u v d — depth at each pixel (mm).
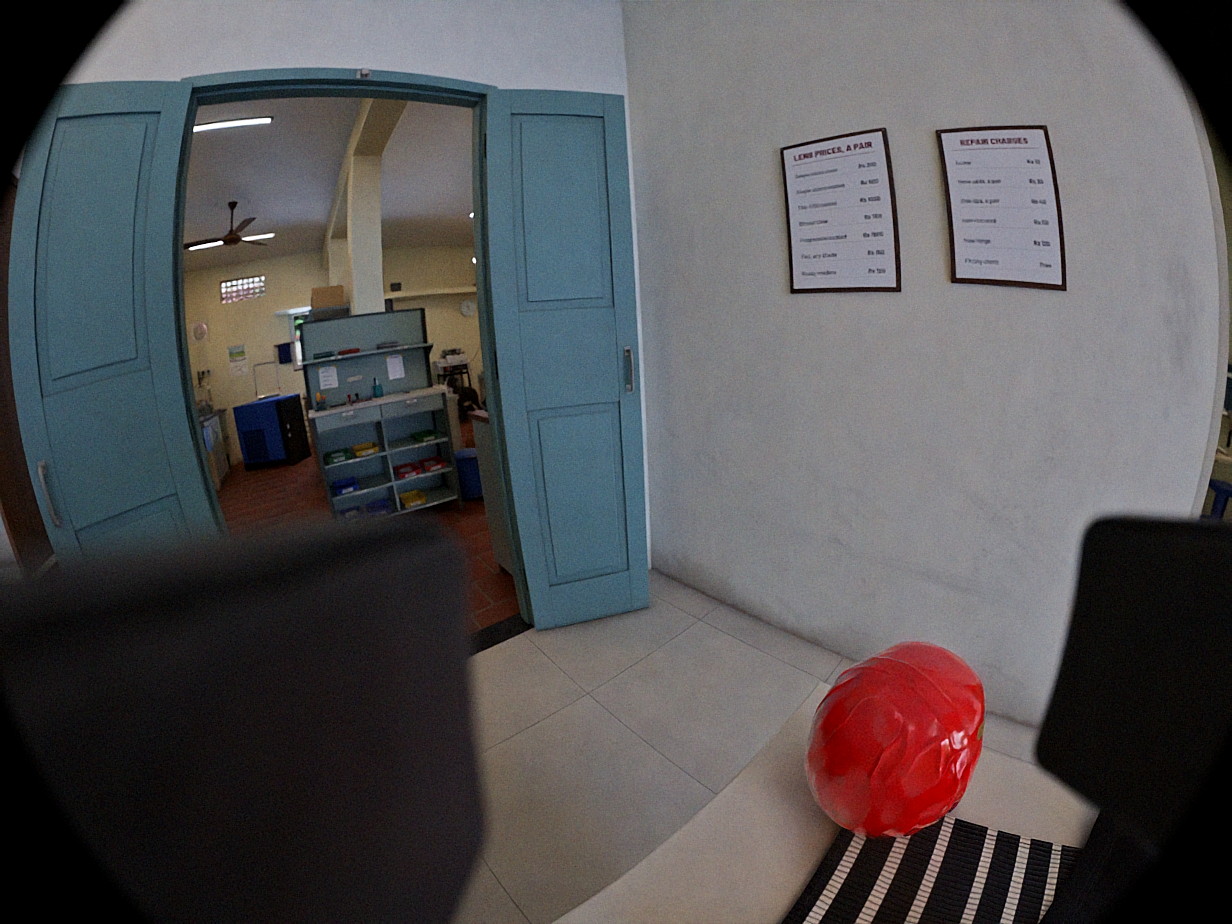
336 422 2337
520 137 1212
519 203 1279
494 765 1046
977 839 129
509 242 1297
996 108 613
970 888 102
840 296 1159
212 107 1272
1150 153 323
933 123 766
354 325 2577
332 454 2561
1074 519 733
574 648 1595
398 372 2864
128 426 609
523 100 1164
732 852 174
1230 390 953
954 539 1029
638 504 1690
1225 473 1074
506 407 1436
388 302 3049
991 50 534
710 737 1135
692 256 1541
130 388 604
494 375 1461
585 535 1655
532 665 1499
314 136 2162
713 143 1319
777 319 1347
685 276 1591
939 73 682
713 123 1289
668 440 1873
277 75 682
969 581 1001
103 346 518
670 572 2058
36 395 352
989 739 850
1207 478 404
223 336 4469
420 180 3618
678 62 1291
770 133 1148
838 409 1257
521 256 1332
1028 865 95
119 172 419
